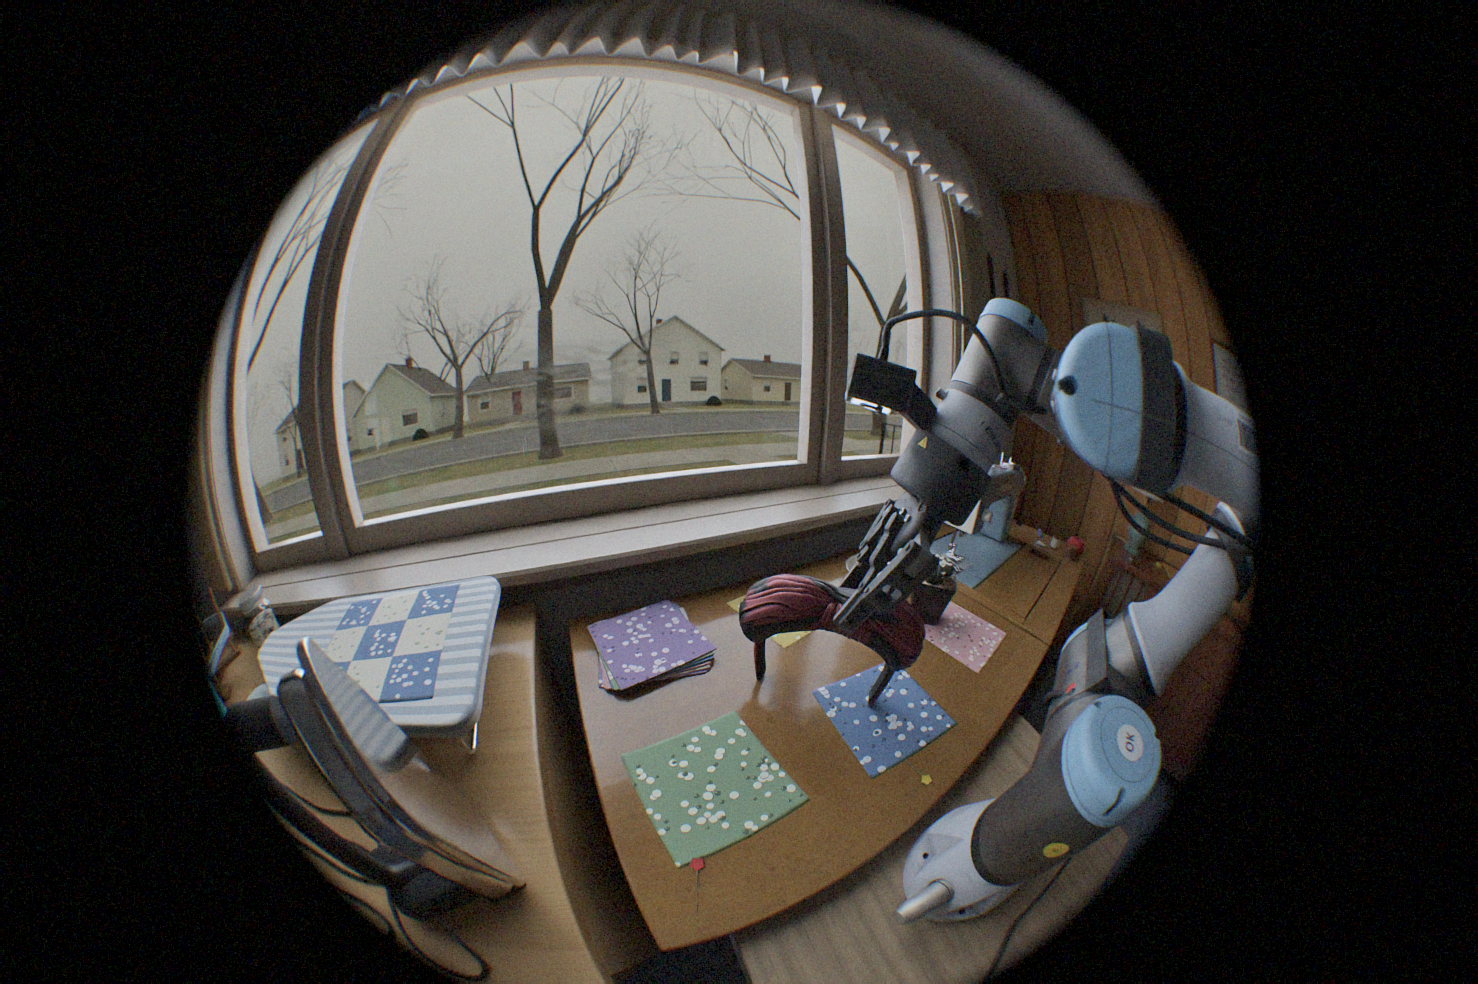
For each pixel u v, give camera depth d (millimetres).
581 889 140
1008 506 629
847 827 178
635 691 332
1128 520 120
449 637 247
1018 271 870
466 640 249
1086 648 137
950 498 198
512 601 494
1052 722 116
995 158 464
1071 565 522
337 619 209
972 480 190
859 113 296
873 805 193
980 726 242
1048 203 483
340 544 348
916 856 135
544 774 210
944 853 116
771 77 227
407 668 193
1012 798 95
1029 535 702
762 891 131
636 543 495
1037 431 1072
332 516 327
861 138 492
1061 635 987
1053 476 1030
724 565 660
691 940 87
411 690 173
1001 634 372
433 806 79
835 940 83
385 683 166
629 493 624
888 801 193
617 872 266
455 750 194
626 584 581
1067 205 389
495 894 71
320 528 323
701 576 645
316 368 229
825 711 305
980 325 178
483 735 222
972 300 710
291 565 277
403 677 182
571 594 540
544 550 463
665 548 490
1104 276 439
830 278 619
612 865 267
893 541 233
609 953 78
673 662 363
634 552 473
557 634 551
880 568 236
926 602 410
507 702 268
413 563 392
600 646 380
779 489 762
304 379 214
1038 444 1080
